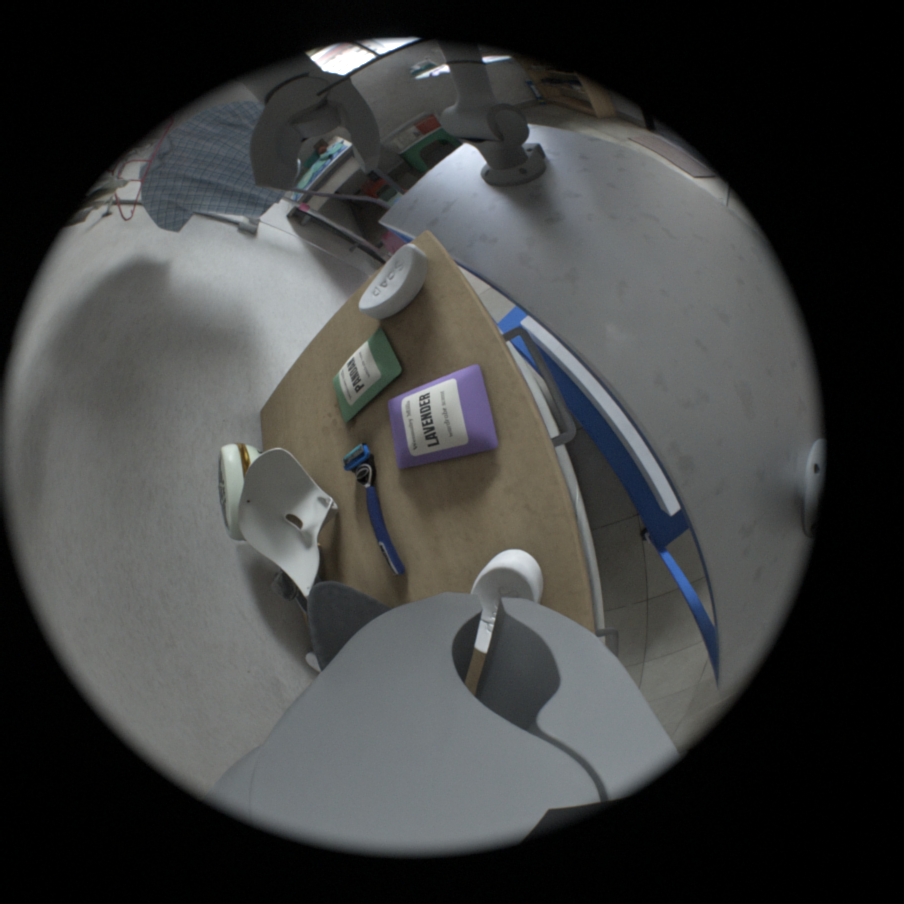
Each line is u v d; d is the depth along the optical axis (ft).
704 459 0.353
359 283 3.772
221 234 1.688
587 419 2.063
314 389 1.135
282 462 0.977
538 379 3.005
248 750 0.453
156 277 1.045
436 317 0.706
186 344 1.311
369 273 4.274
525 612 0.223
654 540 1.578
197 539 1.070
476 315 0.623
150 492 0.913
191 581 0.931
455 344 0.667
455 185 0.811
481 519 0.618
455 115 0.320
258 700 0.798
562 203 0.523
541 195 0.566
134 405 0.918
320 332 1.133
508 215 0.675
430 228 0.919
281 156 0.260
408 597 0.765
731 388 0.270
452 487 0.673
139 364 0.966
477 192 0.743
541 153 0.459
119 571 0.572
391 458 0.813
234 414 1.547
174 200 0.683
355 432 0.929
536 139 0.456
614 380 0.535
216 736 0.393
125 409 0.857
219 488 1.058
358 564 0.925
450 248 0.857
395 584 0.802
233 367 1.630
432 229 0.912
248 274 1.950
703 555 0.335
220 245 1.672
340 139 2.237
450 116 0.339
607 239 0.460
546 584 0.498
